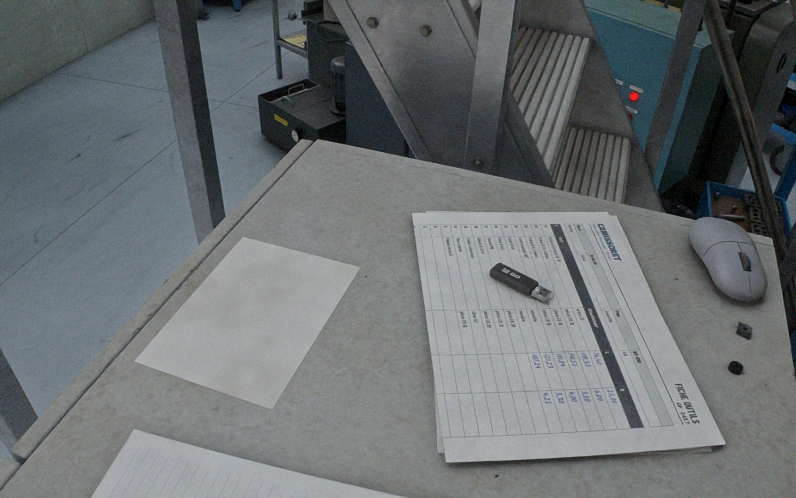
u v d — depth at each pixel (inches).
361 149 30.71
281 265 23.92
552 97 46.68
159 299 22.47
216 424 18.33
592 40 56.60
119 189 131.97
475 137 33.48
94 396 18.89
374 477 17.17
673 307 22.71
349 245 24.98
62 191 130.97
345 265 24.03
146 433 17.41
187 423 18.31
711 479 17.18
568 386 19.52
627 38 77.67
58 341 98.33
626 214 27.18
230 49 192.31
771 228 62.32
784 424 18.64
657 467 17.52
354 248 24.84
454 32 32.45
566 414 18.68
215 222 83.23
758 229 83.23
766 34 81.68
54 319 102.04
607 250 24.82
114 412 18.47
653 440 17.94
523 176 36.11
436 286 22.93
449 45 32.97
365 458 17.63
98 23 190.93
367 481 17.07
